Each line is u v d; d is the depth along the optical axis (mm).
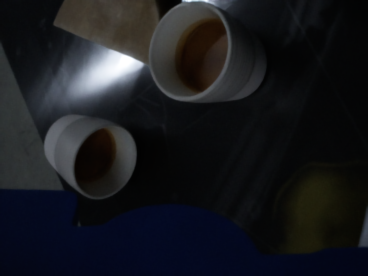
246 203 311
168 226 72
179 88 287
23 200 76
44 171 1900
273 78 299
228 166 321
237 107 317
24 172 1998
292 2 290
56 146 347
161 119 359
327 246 274
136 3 341
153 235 70
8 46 506
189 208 76
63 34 440
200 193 335
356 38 264
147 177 368
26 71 480
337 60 272
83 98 419
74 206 76
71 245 67
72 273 62
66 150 333
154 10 330
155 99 363
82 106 419
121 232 70
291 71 291
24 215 73
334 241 271
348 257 66
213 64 289
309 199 282
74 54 428
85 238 69
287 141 293
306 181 284
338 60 272
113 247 67
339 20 271
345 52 269
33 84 471
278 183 297
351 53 266
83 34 374
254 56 275
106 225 72
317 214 279
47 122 454
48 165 1882
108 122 344
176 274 63
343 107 270
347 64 268
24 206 75
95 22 365
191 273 63
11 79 2081
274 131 299
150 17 332
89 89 413
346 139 268
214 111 328
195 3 264
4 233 69
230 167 320
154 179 363
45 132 456
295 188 289
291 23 291
